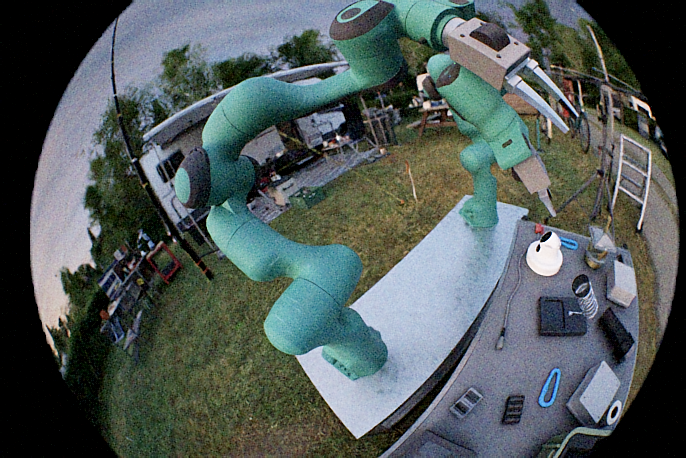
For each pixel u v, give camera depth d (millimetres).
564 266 326
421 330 571
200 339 1353
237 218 354
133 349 1387
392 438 533
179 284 2455
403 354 527
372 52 210
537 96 125
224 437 574
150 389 848
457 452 141
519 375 221
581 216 938
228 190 343
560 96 107
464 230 855
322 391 495
